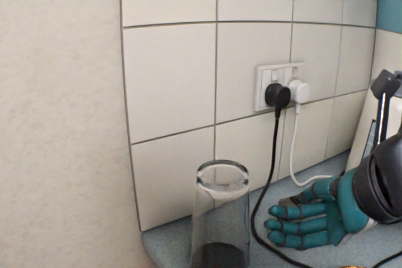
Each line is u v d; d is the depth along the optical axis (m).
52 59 0.328
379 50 0.651
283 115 0.557
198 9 0.397
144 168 0.439
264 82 0.492
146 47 0.379
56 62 0.332
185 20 0.393
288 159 0.611
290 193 0.580
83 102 0.368
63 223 0.406
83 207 0.416
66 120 0.363
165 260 0.427
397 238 0.440
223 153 0.510
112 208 0.443
